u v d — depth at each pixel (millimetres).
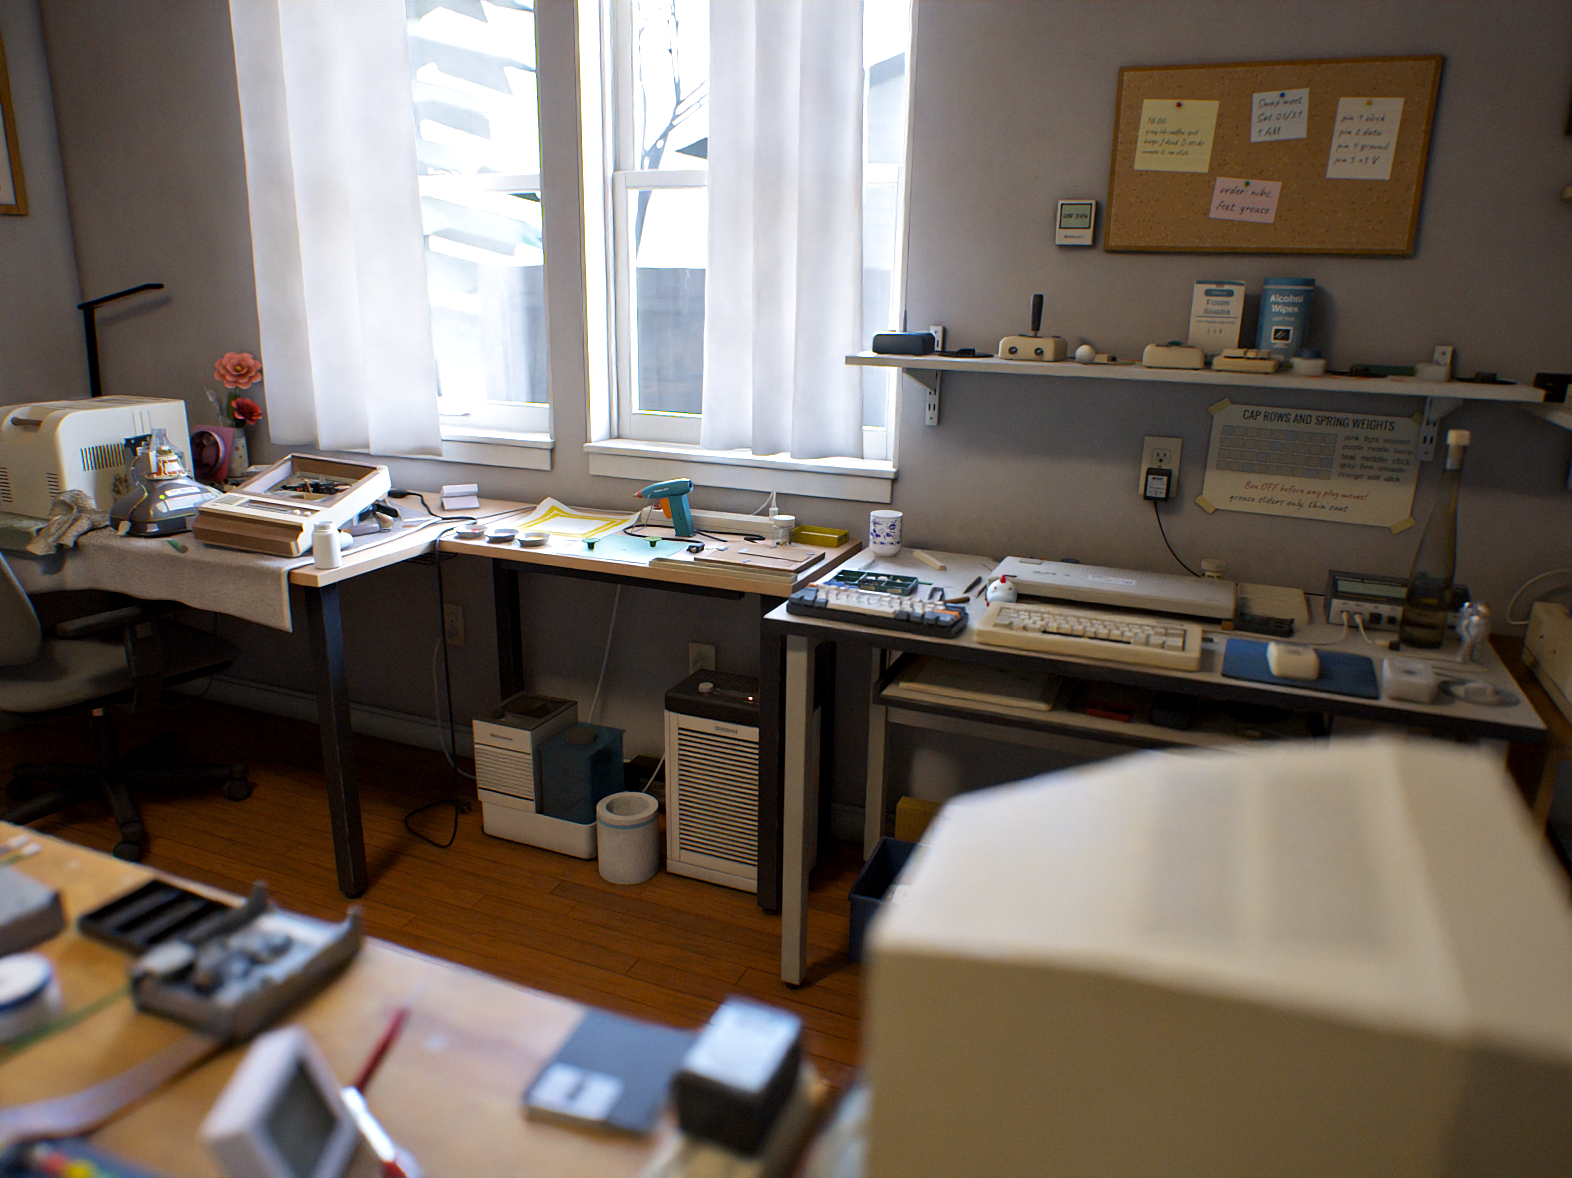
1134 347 2044
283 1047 627
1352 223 1840
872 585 1937
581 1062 726
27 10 2859
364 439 2768
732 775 2286
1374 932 394
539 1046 750
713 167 2152
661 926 2202
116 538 2203
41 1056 724
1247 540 2054
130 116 2859
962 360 1926
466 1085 711
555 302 2502
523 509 2584
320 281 2620
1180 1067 395
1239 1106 385
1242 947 398
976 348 2158
